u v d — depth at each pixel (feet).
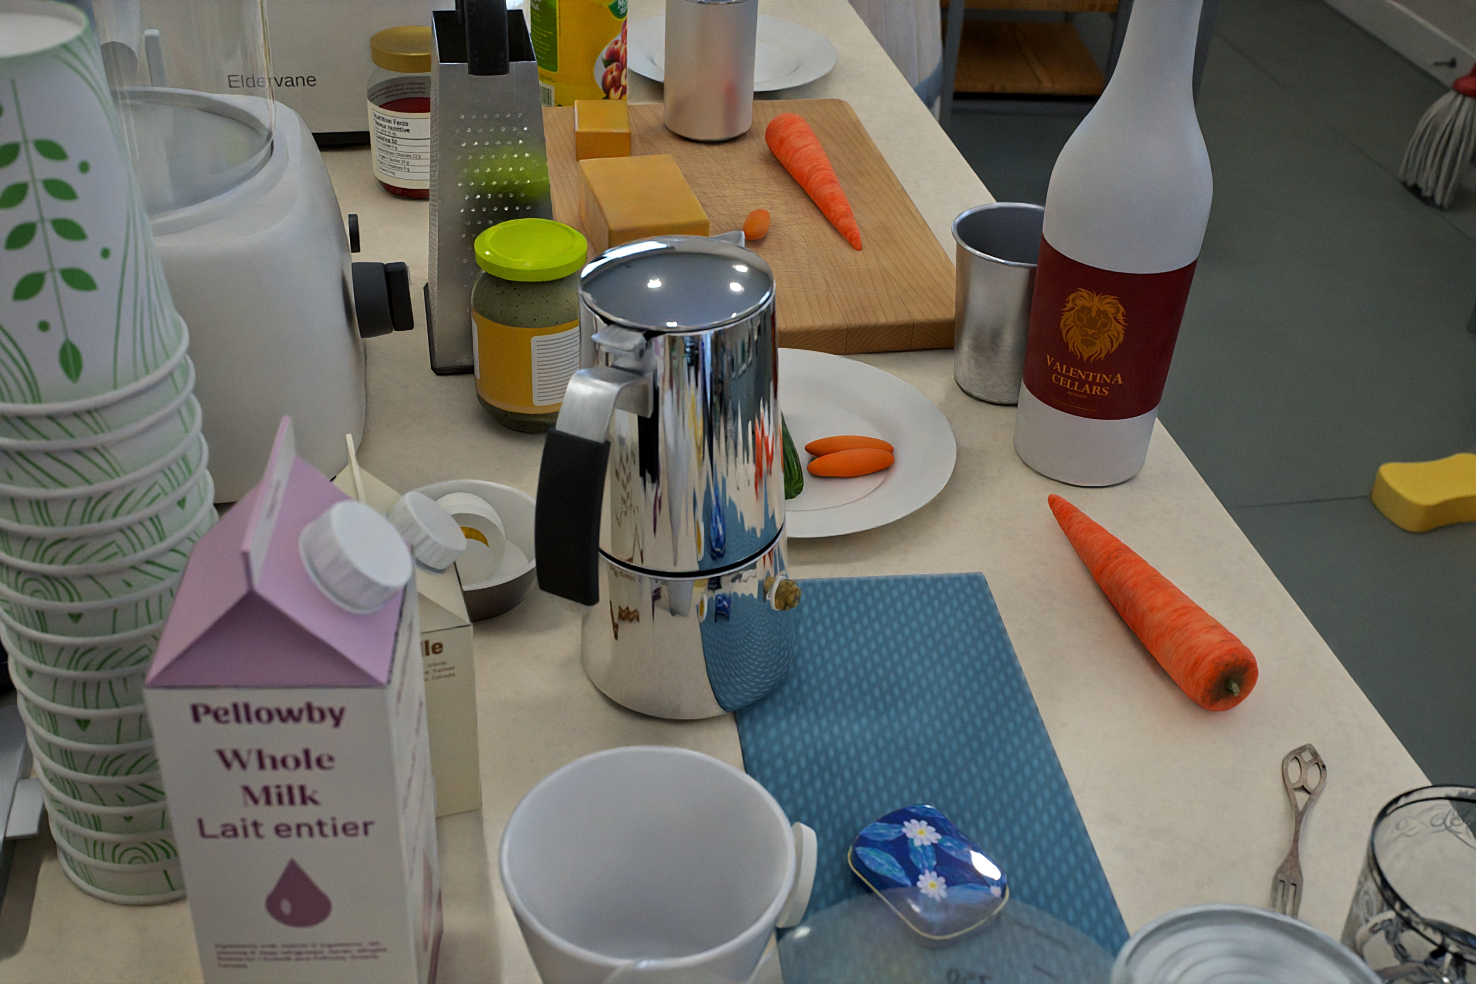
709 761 1.973
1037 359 2.919
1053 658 2.602
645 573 2.294
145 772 2.003
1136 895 2.210
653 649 2.356
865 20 6.780
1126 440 2.941
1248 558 2.845
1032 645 2.626
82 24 1.648
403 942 1.785
